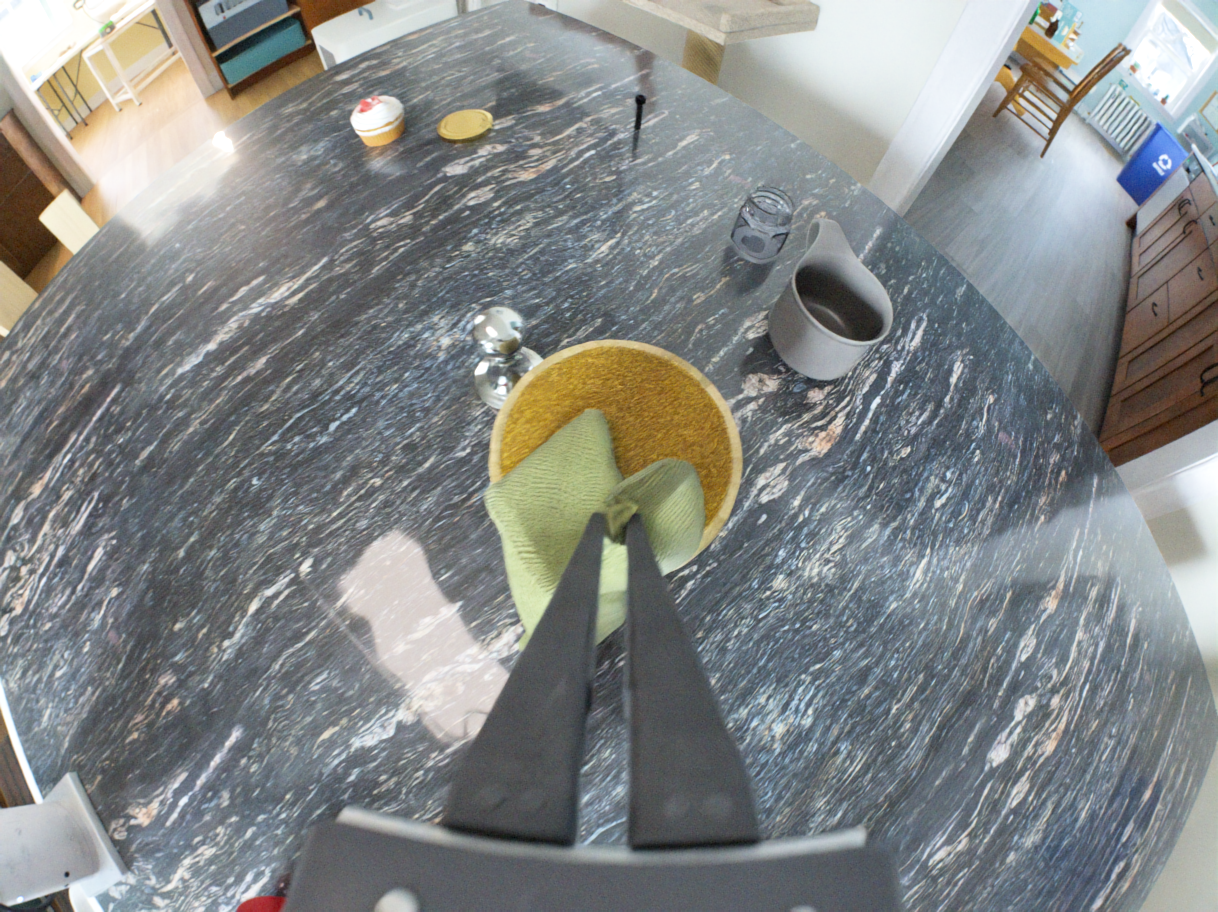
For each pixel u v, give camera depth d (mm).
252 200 452
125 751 242
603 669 310
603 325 400
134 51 1961
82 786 212
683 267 427
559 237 433
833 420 382
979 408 398
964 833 260
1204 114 1298
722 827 67
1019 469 378
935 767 284
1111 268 1632
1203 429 510
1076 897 207
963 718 298
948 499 363
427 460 353
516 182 459
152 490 328
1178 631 315
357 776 270
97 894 161
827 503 357
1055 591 336
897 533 351
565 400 266
